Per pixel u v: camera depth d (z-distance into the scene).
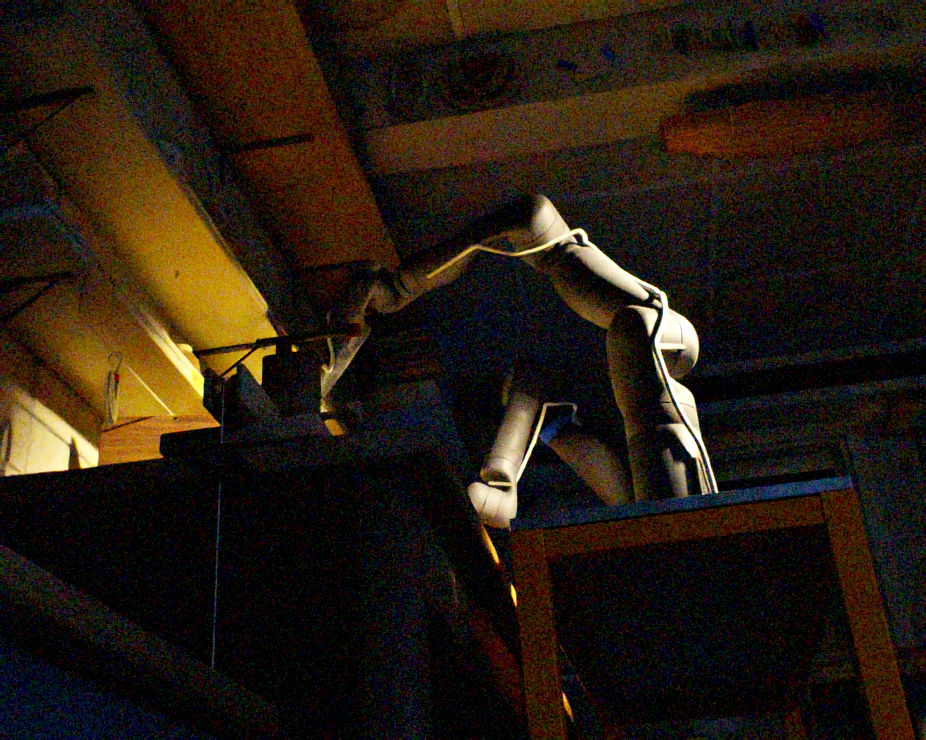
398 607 0.964
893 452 4.053
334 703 1.916
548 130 2.671
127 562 1.213
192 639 1.502
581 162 3.154
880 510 3.951
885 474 4.021
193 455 0.956
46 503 1.053
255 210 2.625
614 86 2.569
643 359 1.450
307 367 1.230
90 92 1.472
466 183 3.205
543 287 3.728
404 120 2.623
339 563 1.262
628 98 2.589
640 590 1.504
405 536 0.993
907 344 3.637
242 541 1.179
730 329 4.066
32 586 0.512
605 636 1.710
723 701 2.182
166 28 2.110
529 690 1.180
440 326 3.913
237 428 1.042
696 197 3.337
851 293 3.896
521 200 1.847
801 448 4.138
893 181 3.332
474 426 4.080
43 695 0.547
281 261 2.785
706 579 1.478
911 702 3.525
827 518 1.203
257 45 2.164
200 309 1.971
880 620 1.145
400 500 1.010
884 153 3.204
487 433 4.057
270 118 2.350
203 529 1.140
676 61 2.574
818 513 1.209
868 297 3.929
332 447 1.022
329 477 1.042
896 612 3.785
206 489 1.048
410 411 3.474
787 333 4.122
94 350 1.501
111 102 1.497
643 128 2.687
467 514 1.156
